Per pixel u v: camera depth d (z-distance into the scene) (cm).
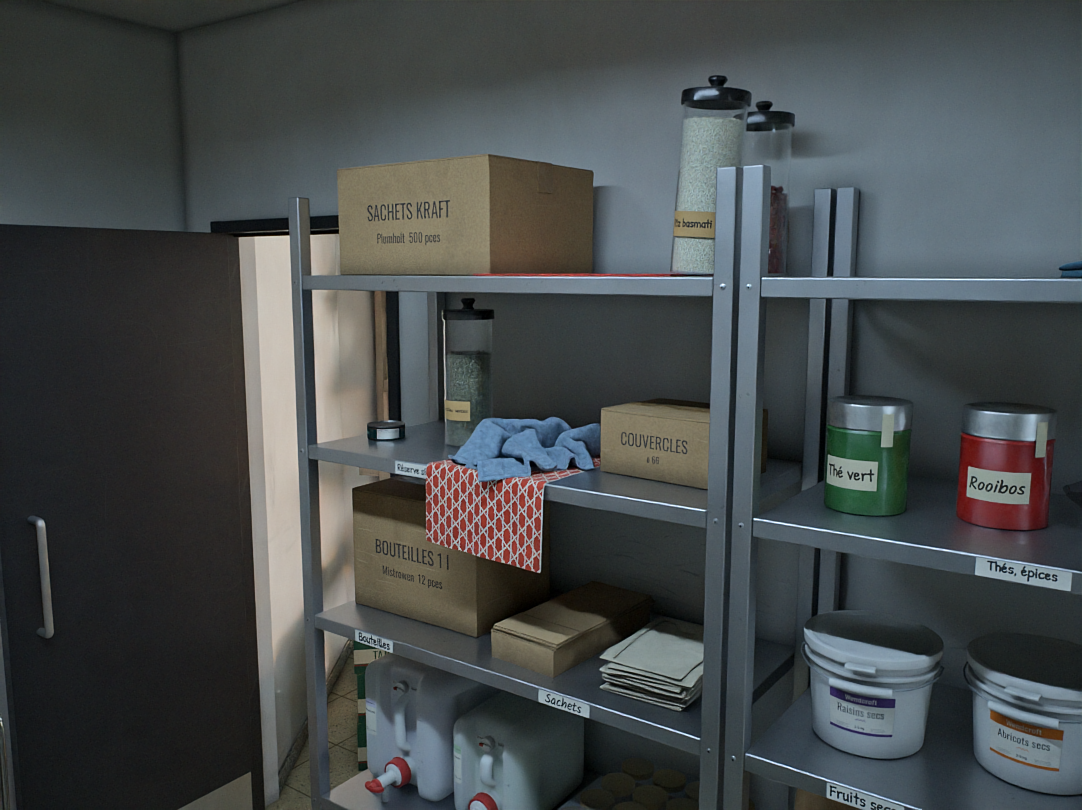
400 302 239.0
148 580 262.7
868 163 166.9
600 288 149.4
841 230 166.8
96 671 252.2
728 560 143.3
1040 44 149.2
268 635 311.6
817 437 173.9
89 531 247.2
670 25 186.2
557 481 162.5
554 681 169.2
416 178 177.5
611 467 168.7
